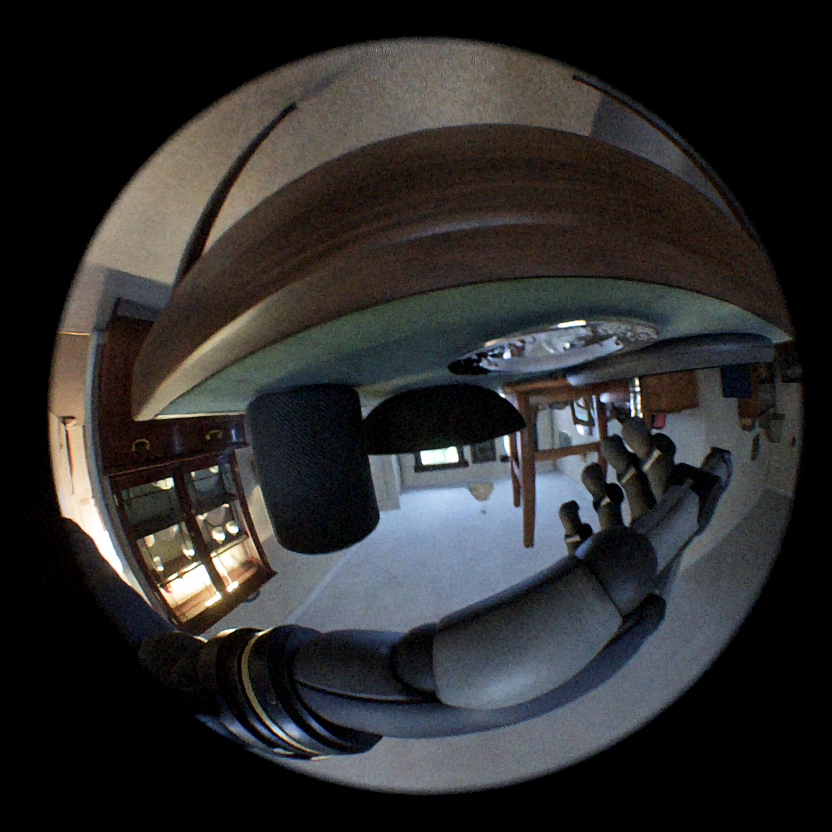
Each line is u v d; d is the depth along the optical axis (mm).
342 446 155
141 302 392
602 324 69
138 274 256
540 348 138
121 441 342
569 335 89
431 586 1969
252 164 221
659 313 64
